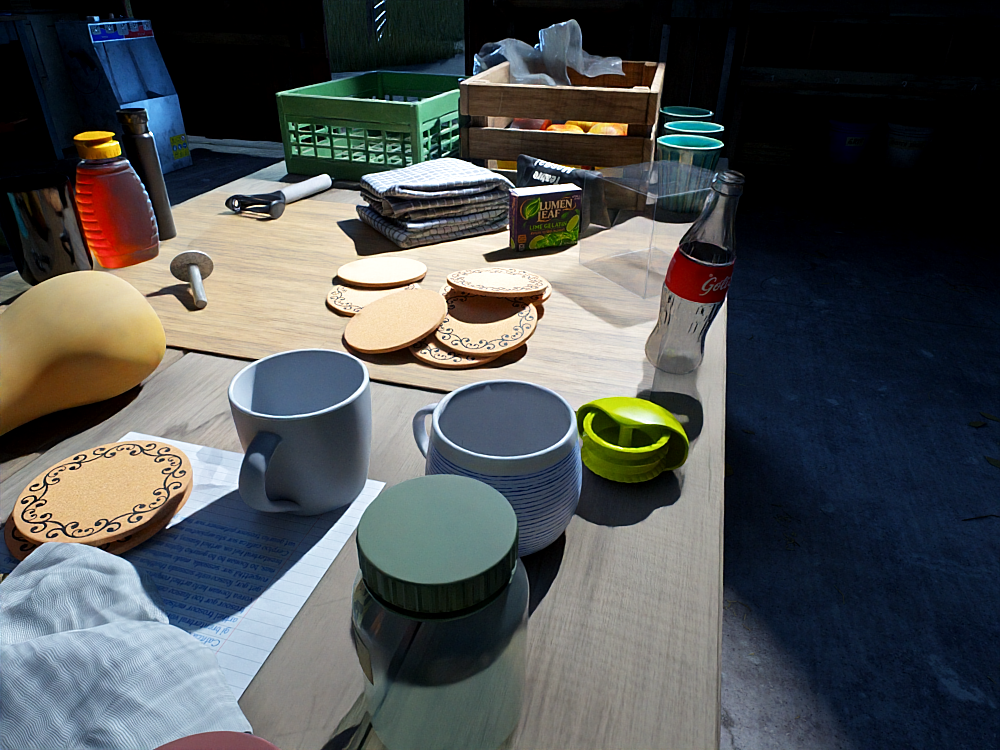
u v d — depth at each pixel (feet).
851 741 3.689
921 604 4.503
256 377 1.463
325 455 1.342
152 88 13.865
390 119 3.515
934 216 11.903
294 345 2.079
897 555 4.884
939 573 4.740
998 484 5.585
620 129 3.858
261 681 1.107
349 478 1.420
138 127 2.647
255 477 1.244
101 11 14.891
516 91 3.157
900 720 3.796
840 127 11.345
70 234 2.342
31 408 1.613
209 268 2.472
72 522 1.318
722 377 1.964
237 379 1.399
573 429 1.280
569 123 4.046
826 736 3.712
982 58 10.991
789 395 6.739
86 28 11.982
